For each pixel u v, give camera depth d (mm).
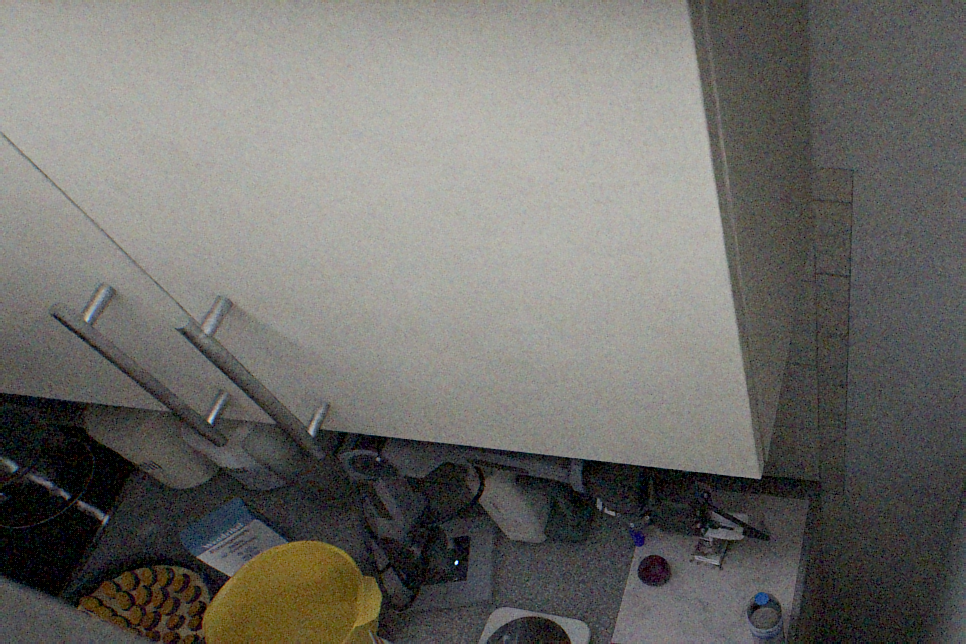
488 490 1156
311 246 521
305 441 676
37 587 1279
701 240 470
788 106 620
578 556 1294
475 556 1278
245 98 425
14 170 496
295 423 660
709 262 485
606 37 367
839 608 1877
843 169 802
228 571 1262
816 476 1333
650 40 366
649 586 1268
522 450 726
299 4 374
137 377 618
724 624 1238
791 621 1241
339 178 466
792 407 1166
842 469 1317
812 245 885
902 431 1196
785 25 569
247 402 716
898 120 746
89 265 571
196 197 495
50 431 1316
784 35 570
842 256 904
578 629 1221
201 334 562
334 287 555
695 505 925
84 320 573
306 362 645
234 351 645
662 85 385
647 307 529
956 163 778
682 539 1303
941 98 721
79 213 523
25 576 1288
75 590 1227
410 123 425
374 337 601
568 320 552
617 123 407
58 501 1330
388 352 616
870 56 695
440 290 543
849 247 891
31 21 401
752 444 663
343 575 1226
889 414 1162
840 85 723
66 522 1330
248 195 488
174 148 462
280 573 1193
